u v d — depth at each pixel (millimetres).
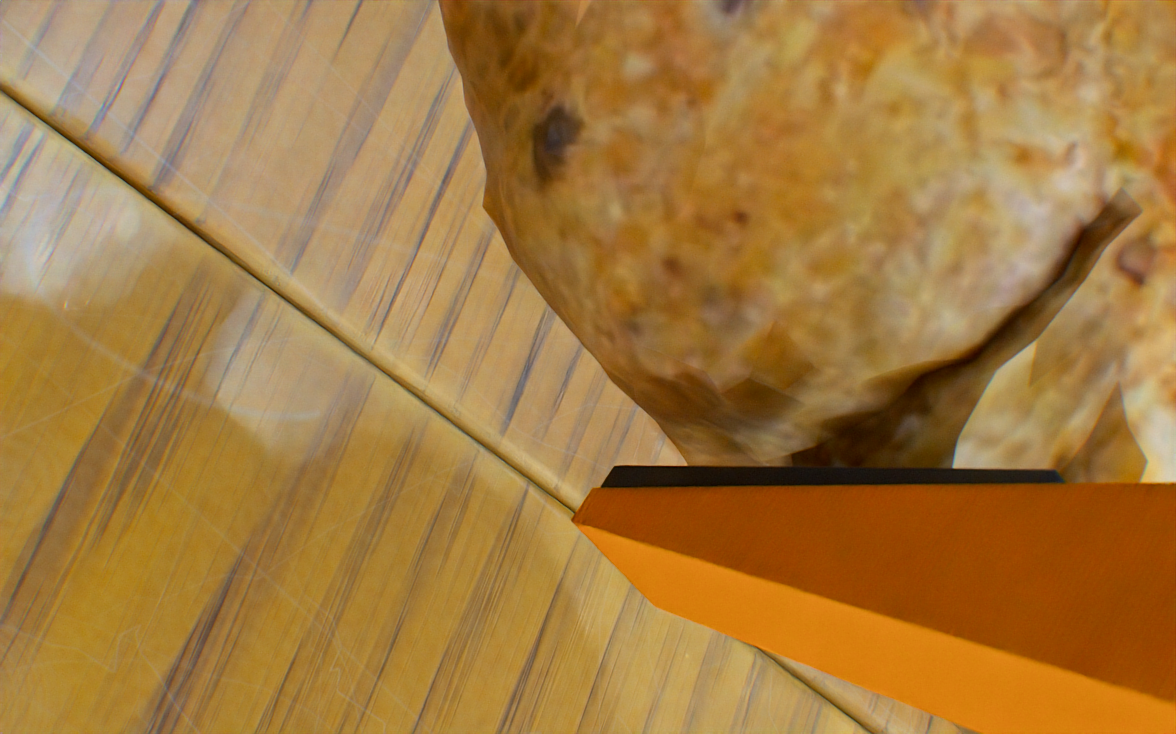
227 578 190
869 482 126
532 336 213
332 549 196
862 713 230
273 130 200
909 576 117
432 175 210
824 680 227
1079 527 111
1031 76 129
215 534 190
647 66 130
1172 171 130
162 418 189
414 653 199
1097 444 129
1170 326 129
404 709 198
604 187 132
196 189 195
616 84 130
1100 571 108
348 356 201
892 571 118
